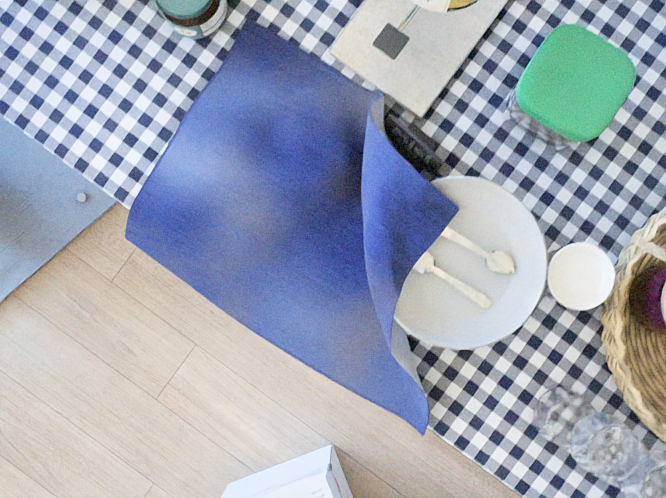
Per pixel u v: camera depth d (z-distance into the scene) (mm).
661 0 1169
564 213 1163
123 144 1166
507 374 1158
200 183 1140
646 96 1166
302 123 1131
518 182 1164
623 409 1157
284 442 1895
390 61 1154
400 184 1035
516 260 1055
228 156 1122
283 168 1125
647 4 1169
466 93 1167
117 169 1165
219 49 1169
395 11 1155
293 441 1895
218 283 1167
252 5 1170
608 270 1058
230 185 1134
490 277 1057
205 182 1137
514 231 1053
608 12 1169
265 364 1899
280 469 1827
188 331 1901
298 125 1131
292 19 1169
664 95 1166
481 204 1054
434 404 1157
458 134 1165
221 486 1893
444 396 1157
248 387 1898
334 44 1155
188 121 1136
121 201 1165
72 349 1900
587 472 1155
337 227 1159
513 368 1158
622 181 1164
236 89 1146
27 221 1894
